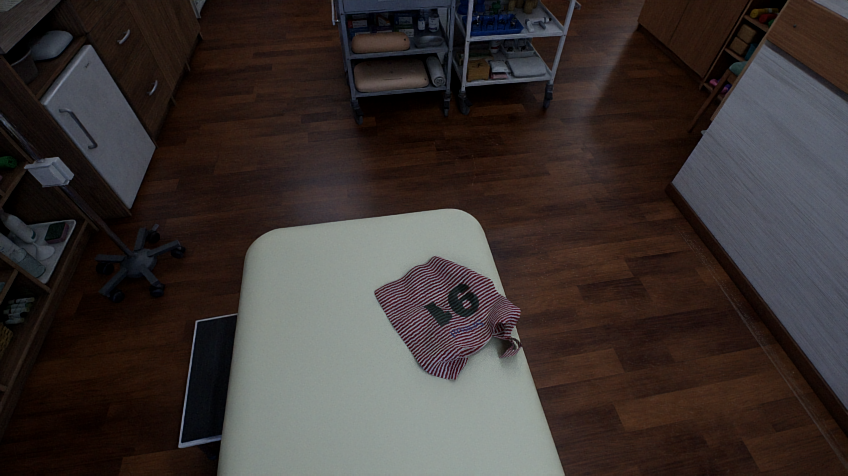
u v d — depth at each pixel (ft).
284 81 8.788
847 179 4.031
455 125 7.800
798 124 4.451
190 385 3.872
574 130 7.737
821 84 4.157
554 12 11.245
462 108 7.892
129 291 5.384
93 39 5.700
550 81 7.858
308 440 2.301
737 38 7.733
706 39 8.373
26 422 4.302
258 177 6.828
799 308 4.697
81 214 5.722
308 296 2.906
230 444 2.300
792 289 4.757
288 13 11.064
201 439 3.583
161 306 5.245
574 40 10.157
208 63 9.291
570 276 5.600
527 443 2.301
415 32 7.474
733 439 4.264
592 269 5.677
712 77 8.519
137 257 5.330
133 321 5.102
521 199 6.543
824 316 4.419
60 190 5.374
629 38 10.282
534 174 6.927
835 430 4.311
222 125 7.759
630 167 7.070
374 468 2.214
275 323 2.768
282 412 2.397
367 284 2.975
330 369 2.567
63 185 4.223
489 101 8.340
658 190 6.707
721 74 8.494
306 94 8.461
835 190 4.158
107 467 4.047
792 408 4.466
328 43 9.930
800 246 4.602
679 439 4.268
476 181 6.803
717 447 4.215
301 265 3.078
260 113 8.016
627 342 4.980
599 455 4.172
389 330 2.743
